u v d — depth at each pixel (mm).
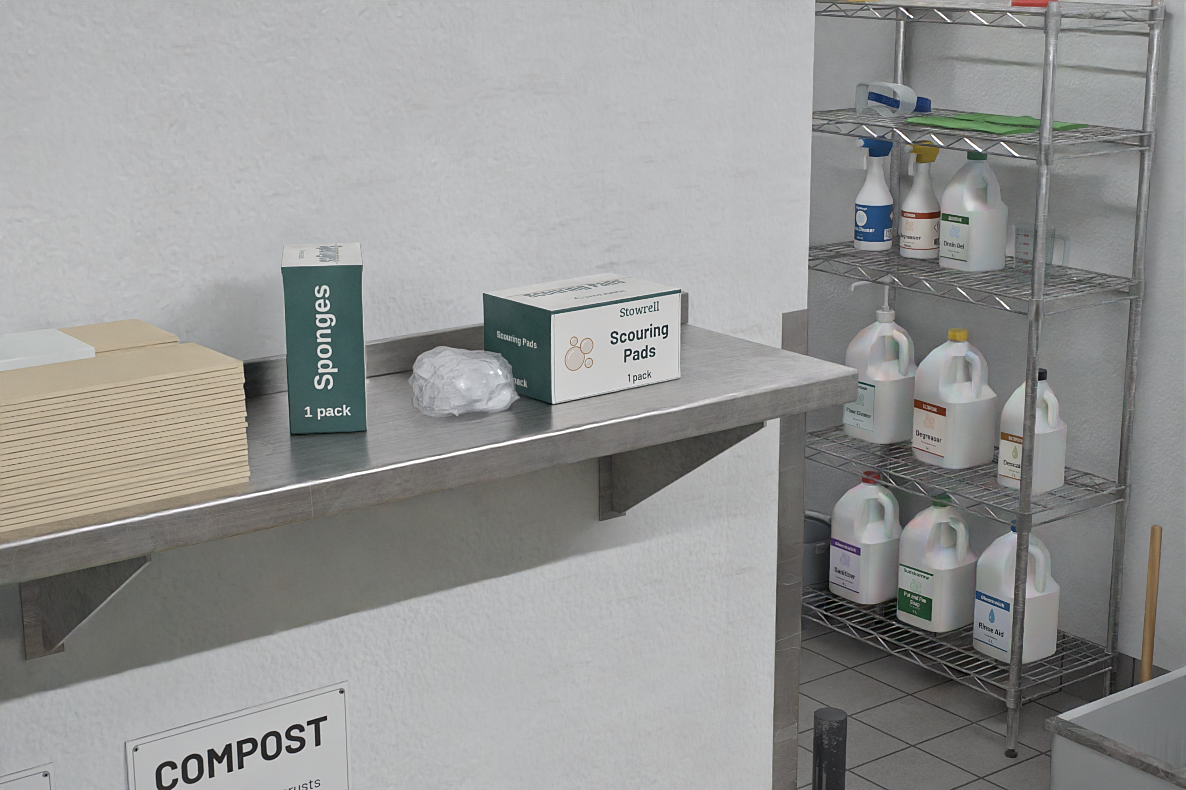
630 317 1795
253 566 1836
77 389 1419
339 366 1647
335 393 1653
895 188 4607
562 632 2091
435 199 1878
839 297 4885
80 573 1609
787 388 1834
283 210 1779
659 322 1820
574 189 1980
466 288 1922
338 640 1913
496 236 1932
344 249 1697
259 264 1775
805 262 2204
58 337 1581
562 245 1985
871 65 4668
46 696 1731
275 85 1748
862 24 4672
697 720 2246
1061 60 4203
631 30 1984
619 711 2167
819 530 4969
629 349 1802
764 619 2281
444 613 1987
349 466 1565
